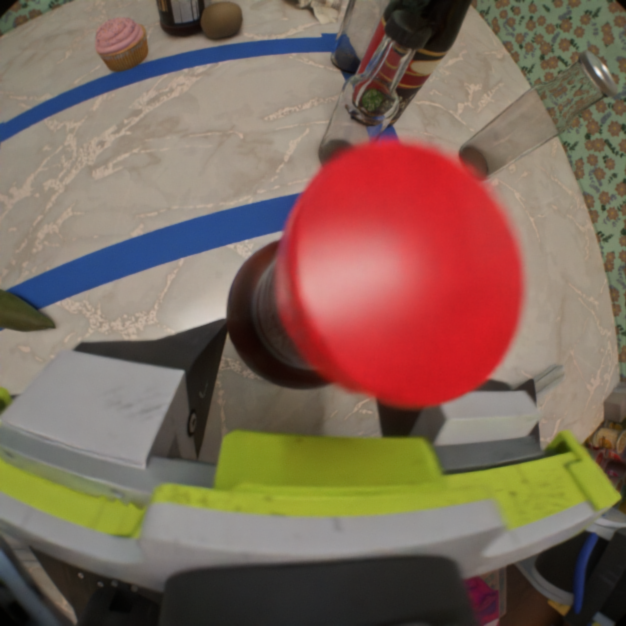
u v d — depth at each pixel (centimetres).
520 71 36.3
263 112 25.8
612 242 33.5
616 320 35.8
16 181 19.9
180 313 23.3
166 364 7.1
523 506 5.3
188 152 24.1
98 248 22.0
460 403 7.2
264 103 25.9
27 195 20.3
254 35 26.2
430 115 30.0
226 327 12.3
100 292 21.9
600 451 100.0
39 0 16.9
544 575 11.9
